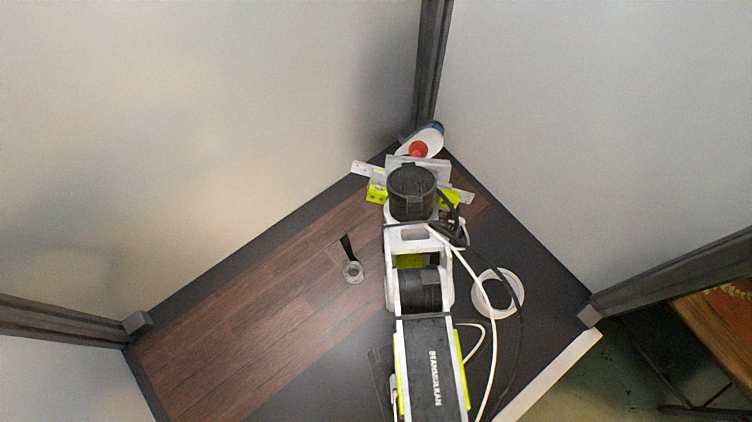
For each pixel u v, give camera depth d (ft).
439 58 2.558
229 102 1.888
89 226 1.904
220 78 1.754
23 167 1.487
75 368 2.193
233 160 2.215
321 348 2.707
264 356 2.692
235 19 1.591
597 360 4.820
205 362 2.684
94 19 1.277
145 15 1.366
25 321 1.913
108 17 1.298
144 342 2.741
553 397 4.668
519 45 2.019
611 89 1.745
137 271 2.407
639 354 4.838
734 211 1.621
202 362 2.684
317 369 2.657
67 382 2.067
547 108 2.120
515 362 1.588
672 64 1.479
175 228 2.334
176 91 1.662
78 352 2.307
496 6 1.990
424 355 1.432
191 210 2.305
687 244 1.907
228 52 1.683
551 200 2.568
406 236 1.675
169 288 2.787
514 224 3.041
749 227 1.588
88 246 1.996
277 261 2.954
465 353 2.682
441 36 2.403
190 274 2.828
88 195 1.767
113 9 1.290
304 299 2.839
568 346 2.699
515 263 2.921
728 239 1.663
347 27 2.017
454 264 2.926
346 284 2.877
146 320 2.713
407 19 2.272
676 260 1.962
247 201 2.604
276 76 1.956
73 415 1.956
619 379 4.733
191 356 2.700
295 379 2.635
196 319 2.797
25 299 1.976
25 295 1.970
